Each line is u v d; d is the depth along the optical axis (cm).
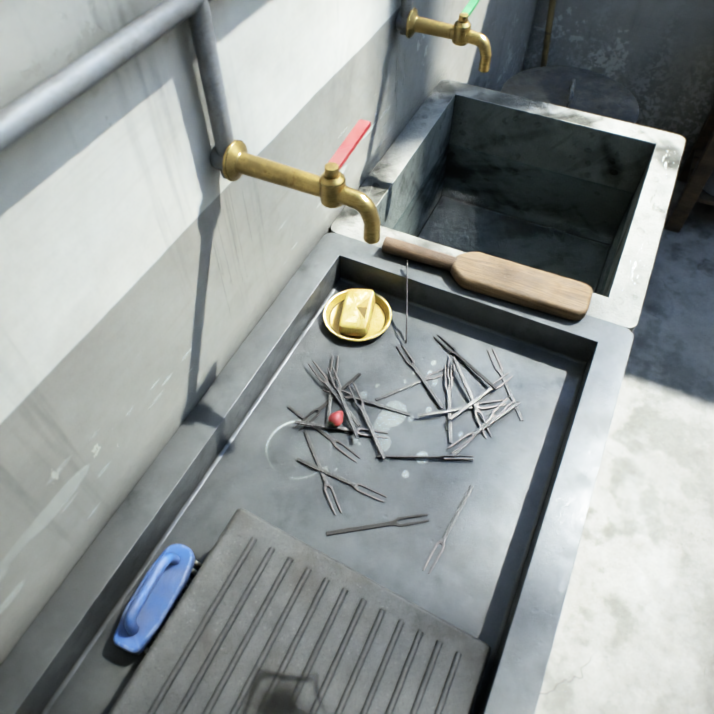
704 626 154.8
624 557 165.3
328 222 125.4
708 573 162.8
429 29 118.6
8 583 73.2
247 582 79.9
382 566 90.8
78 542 83.6
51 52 53.8
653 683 147.0
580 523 88.0
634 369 203.0
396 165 138.8
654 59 241.1
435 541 93.0
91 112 60.1
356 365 113.0
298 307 112.9
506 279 113.1
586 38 246.2
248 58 80.7
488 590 88.7
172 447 95.4
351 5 101.8
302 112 99.2
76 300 67.2
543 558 85.0
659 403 195.0
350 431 103.9
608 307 112.9
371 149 133.3
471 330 118.0
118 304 73.9
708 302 220.9
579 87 190.9
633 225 126.5
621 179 154.1
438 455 101.8
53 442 71.8
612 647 151.8
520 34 236.6
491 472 100.0
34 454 69.6
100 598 82.8
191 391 97.7
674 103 249.6
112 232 68.6
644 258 120.7
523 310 112.5
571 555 85.2
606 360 105.6
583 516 88.6
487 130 160.4
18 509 70.3
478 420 105.3
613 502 174.8
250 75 82.4
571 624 155.1
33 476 70.7
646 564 164.2
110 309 72.9
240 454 101.9
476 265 115.3
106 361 75.6
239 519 84.0
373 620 80.3
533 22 250.5
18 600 76.1
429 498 97.2
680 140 144.5
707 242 239.9
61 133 57.7
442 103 154.1
